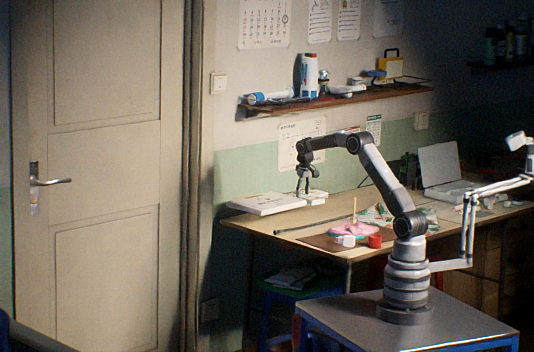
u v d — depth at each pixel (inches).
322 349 194.98
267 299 202.59
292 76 203.54
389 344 161.64
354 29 212.33
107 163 183.08
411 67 225.77
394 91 212.95
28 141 167.93
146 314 194.73
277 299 201.08
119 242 187.83
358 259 179.11
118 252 188.08
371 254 181.08
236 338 206.12
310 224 193.30
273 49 199.12
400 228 168.22
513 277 232.48
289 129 205.45
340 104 201.55
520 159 243.36
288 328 215.19
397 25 220.47
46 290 179.52
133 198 188.03
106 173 183.31
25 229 170.40
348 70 213.34
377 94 209.26
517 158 243.60
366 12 213.78
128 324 192.40
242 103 196.34
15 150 166.70
